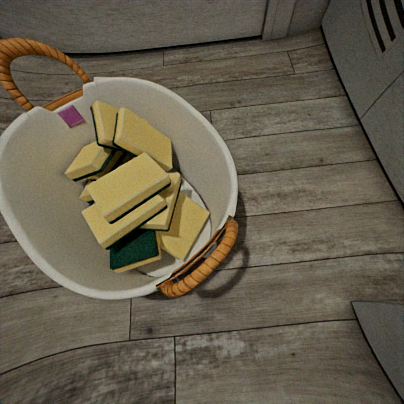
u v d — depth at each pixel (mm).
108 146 478
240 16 829
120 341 497
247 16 831
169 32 850
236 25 850
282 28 863
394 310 383
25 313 534
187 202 544
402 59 577
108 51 894
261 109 747
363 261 533
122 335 500
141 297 530
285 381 451
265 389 448
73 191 578
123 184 425
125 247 453
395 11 614
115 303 528
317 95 758
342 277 522
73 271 370
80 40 865
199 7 796
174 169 659
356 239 555
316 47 854
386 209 582
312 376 453
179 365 471
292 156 665
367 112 657
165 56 890
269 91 778
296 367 459
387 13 629
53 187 520
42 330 517
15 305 543
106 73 868
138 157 466
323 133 692
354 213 583
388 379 455
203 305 515
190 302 520
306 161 655
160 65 869
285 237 568
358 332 478
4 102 816
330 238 560
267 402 442
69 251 421
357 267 529
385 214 577
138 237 463
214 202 536
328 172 636
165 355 480
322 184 622
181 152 586
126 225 410
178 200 535
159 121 568
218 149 432
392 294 504
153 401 453
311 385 449
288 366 460
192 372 465
